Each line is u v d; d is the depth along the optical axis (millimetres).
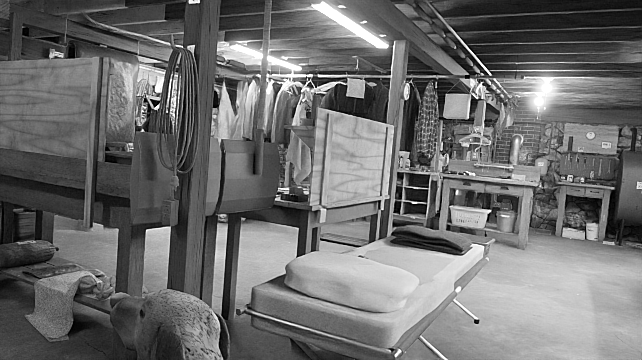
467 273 2680
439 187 8442
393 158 3576
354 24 3635
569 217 7788
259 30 4629
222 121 6148
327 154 2519
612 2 2866
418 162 9042
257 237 5272
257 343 2485
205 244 2516
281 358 2334
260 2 3636
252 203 2337
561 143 7880
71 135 2169
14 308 2652
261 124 2261
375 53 4913
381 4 2975
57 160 2224
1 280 3098
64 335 2346
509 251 5710
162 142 1788
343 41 4641
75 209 2268
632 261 5712
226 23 4312
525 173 6261
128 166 1985
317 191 2496
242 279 3619
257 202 2372
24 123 2353
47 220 3259
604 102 7038
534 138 7959
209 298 2587
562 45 4077
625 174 6772
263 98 2255
